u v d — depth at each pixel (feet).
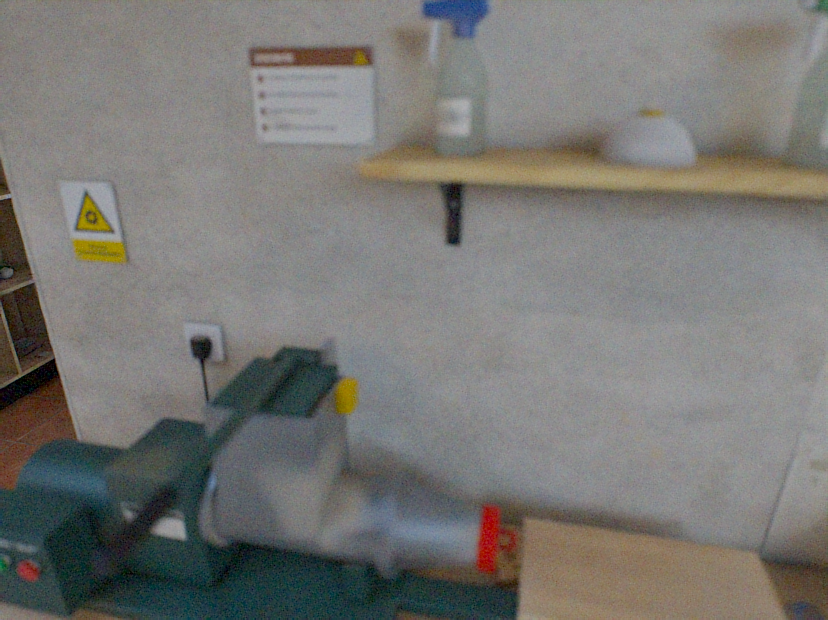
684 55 2.536
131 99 3.202
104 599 3.061
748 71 2.506
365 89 2.886
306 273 3.382
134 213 3.485
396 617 3.064
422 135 2.926
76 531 2.946
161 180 3.356
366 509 2.835
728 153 2.652
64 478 3.205
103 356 3.993
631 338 3.103
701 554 2.948
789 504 3.272
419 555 2.782
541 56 2.665
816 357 2.926
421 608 3.070
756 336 2.952
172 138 3.238
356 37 2.812
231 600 3.067
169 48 3.041
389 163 2.351
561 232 2.963
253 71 2.974
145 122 3.237
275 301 3.504
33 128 3.412
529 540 3.046
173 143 3.248
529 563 2.898
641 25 2.528
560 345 3.210
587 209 2.890
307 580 3.197
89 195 3.486
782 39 2.433
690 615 2.605
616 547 2.997
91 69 3.186
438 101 2.464
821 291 2.797
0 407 8.258
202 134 3.188
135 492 2.948
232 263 3.467
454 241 3.085
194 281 3.578
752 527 3.393
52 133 3.397
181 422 3.362
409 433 3.668
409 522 2.789
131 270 3.654
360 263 3.280
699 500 3.402
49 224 3.659
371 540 2.793
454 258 3.145
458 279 3.188
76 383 4.154
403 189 3.057
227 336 3.687
